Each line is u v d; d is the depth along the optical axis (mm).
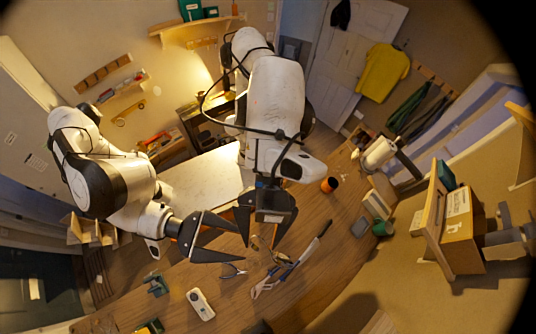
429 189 219
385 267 371
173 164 1596
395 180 1480
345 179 701
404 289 225
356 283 441
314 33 1189
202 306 458
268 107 150
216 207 848
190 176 927
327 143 1912
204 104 1124
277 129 148
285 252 565
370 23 571
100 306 1011
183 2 395
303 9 980
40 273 563
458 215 122
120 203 173
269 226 617
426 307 125
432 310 106
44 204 898
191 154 1761
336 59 1201
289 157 154
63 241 1068
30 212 659
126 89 614
